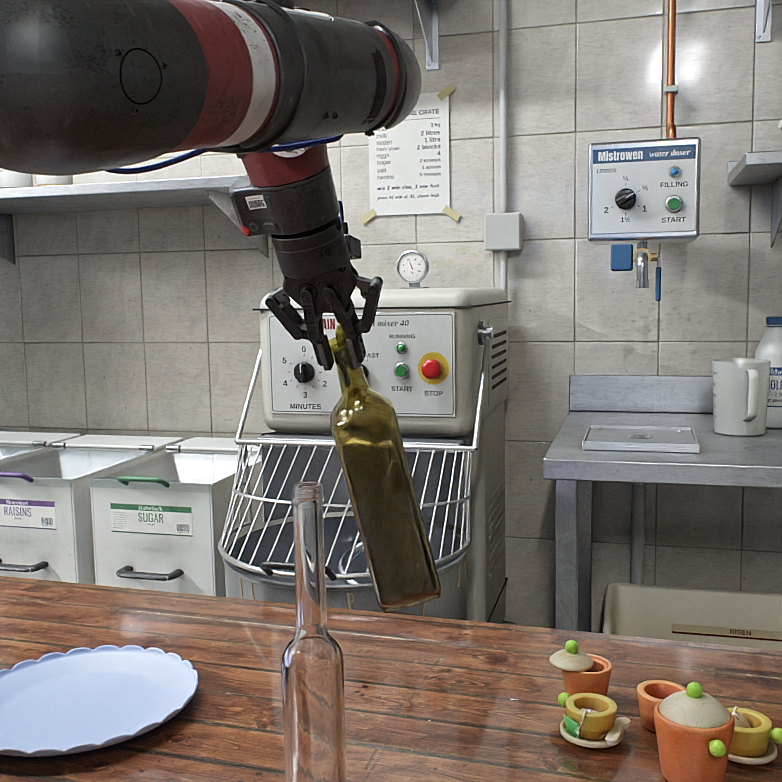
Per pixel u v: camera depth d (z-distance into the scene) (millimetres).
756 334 2105
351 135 2308
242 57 526
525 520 2303
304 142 720
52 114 429
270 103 563
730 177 2005
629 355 2187
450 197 2259
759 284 2091
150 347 2533
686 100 2087
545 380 2248
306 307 970
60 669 1123
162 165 623
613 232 1826
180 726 992
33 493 2023
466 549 1591
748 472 1527
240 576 1530
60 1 423
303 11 631
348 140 2312
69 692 1070
